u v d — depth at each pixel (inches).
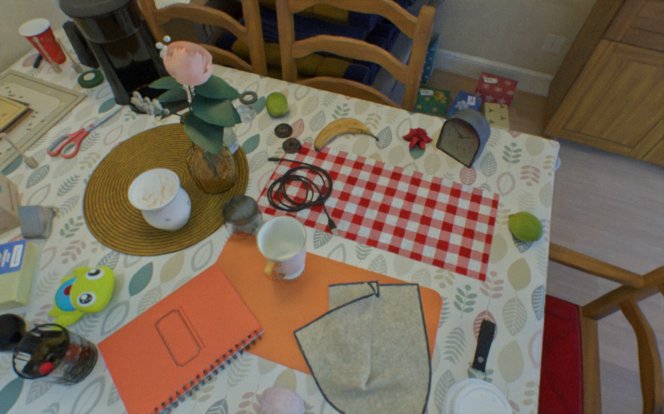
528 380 24.79
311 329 26.72
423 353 25.76
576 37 72.19
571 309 39.51
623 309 35.42
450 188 33.47
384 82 54.20
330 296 27.93
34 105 39.82
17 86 41.56
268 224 26.38
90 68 43.40
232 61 46.35
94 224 31.68
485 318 27.16
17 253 28.66
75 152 35.92
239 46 52.39
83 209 32.45
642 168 72.86
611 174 72.15
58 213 32.52
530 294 28.02
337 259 29.89
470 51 84.29
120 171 34.78
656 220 66.42
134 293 28.50
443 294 28.21
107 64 36.08
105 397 24.53
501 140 36.23
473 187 33.50
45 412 24.00
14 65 43.80
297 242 28.47
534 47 78.04
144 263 29.86
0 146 36.65
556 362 36.28
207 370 24.78
